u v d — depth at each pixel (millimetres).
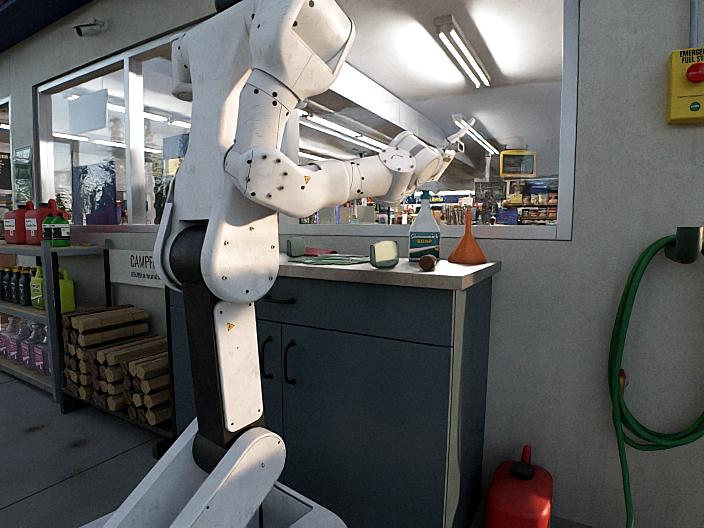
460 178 11681
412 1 2515
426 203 1382
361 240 1751
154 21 2282
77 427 2082
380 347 1152
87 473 1686
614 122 1269
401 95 4388
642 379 1291
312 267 1193
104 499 1524
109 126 5678
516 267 1456
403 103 4565
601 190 1305
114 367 1986
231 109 764
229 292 728
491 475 1562
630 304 1193
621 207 1282
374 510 1210
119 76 3448
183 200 813
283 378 1336
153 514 814
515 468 1304
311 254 1618
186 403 1592
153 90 3837
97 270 2770
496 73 3696
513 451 1514
